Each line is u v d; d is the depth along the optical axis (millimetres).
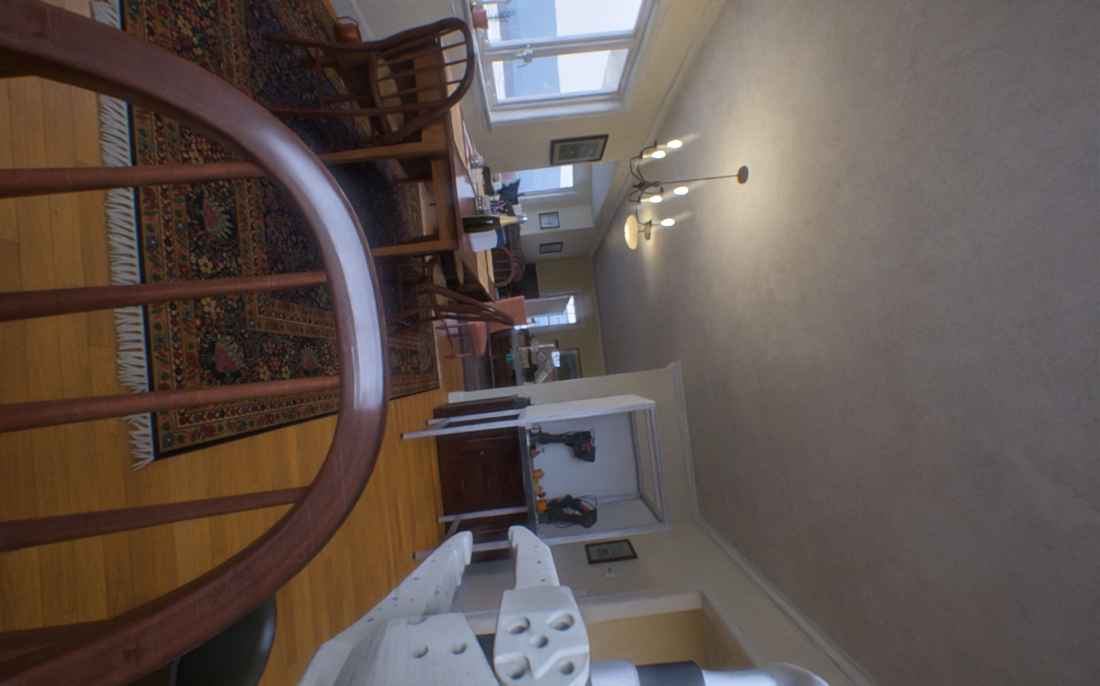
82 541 866
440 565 135
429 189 4676
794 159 2214
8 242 799
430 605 119
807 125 2088
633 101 3744
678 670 90
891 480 1824
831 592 2321
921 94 1496
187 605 251
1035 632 1330
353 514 2043
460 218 1958
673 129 3812
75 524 260
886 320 1755
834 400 2122
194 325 1210
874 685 2051
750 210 2693
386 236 3003
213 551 1191
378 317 312
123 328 998
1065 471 1204
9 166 815
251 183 1545
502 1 2580
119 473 956
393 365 2840
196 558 1133
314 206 293
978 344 1401
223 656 1033
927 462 1640
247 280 292
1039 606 1310
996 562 1424
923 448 1651
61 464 844
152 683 814
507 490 3716
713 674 90
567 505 2997
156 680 815
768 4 2280
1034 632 1333
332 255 298
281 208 1721
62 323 875
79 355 901
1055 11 1112
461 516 3443
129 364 1009
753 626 2651
